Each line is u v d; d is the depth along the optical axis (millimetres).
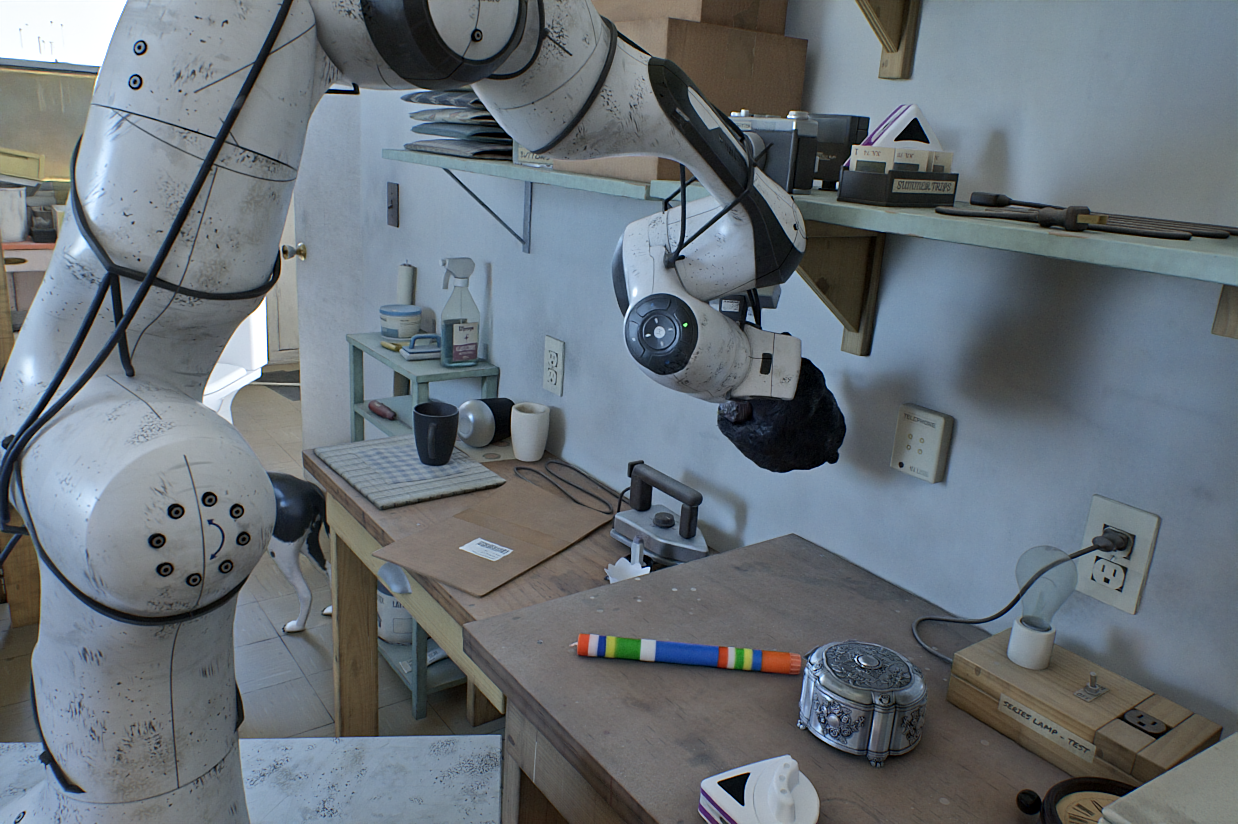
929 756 906
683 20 1133
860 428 1289
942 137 1132
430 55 515
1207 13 884
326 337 3369
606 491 1785
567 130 688
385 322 2316
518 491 1706
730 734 918
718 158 745
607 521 1628
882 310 1235
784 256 824
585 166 1310
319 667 2464
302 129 527
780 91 1249
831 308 1217
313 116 3188
